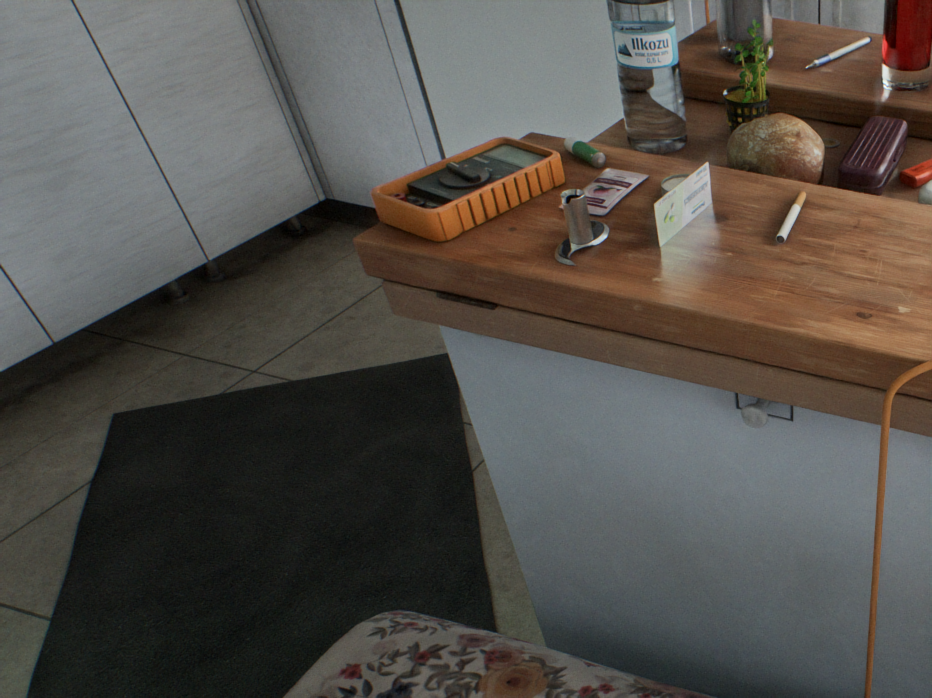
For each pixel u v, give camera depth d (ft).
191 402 5.773
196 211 6.387
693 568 2.868
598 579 3.060
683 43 3.573
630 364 2.239
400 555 4.907
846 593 2.730
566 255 2.217
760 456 2.450
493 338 2.446
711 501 2.630
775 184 2.633
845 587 2.713
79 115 5.561
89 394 5.791
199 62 6.188
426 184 2.339
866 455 2.336
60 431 5.515
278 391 5.910
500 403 2.612
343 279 7.020
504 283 2.182
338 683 2.694
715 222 2.426
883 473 2.105
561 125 6.331
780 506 2.559
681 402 2.402
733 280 2.198
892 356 1.999
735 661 3.151
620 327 2.168
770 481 2.504
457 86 6.367
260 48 6.588
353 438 5.606
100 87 5.639
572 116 6.260
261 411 5.748
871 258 2.327
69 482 5.193
